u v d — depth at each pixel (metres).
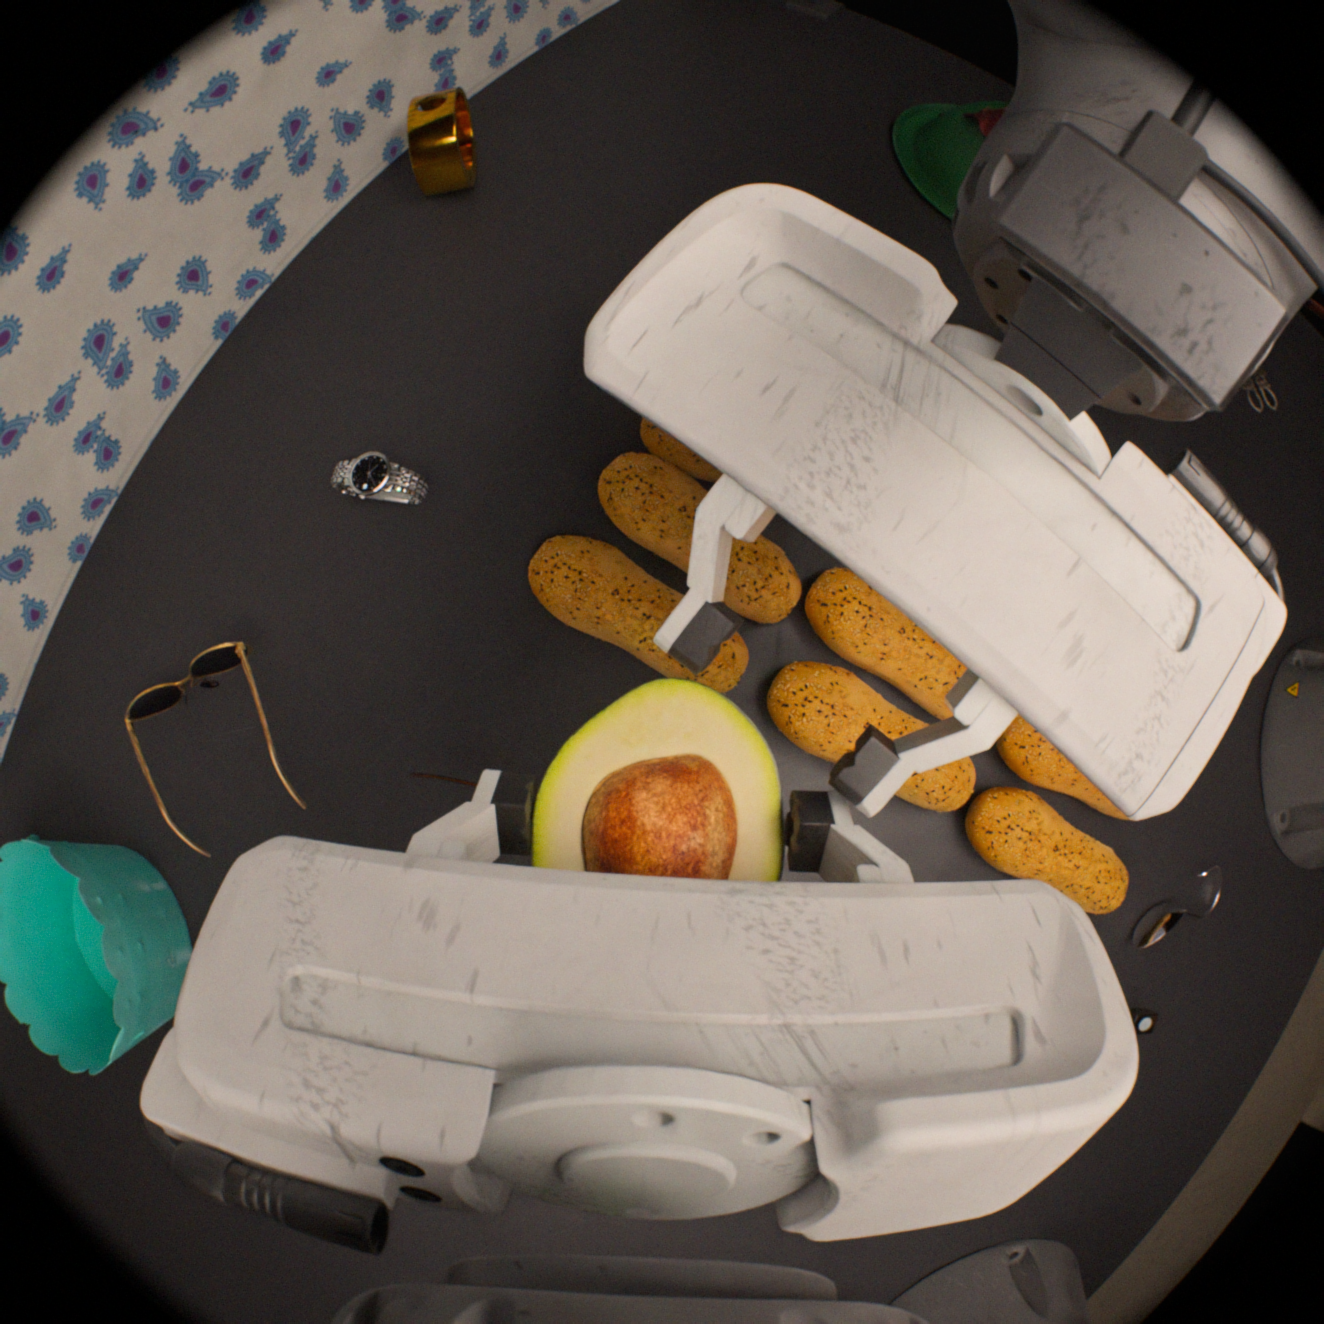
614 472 0.481
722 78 0.576
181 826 0.495
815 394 0.163
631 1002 0.125
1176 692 0.150
